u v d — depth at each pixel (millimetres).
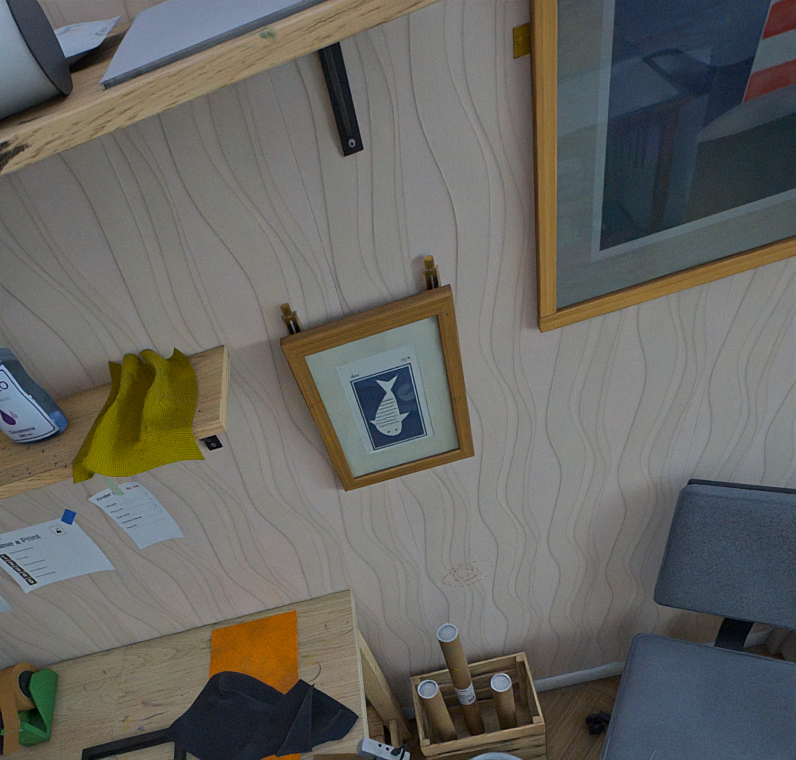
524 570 1393
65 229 710
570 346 918
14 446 849
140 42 485
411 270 796
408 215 740
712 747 1311
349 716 1179
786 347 966
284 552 1241
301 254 764
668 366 970
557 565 1392
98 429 764
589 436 1074
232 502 1107
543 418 1028
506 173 715
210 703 1293
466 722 1808
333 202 719
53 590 1257
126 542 1163
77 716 1377
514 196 737
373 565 1312
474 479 1130
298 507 1138
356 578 1344
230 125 647
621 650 1791
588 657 1804
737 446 1138
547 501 1205
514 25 607
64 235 715
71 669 1458
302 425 982
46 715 1371
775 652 1795
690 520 1157
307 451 1028
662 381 993
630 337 918
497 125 675
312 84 626
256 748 1197
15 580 1217
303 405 951
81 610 1325
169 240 733
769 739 1299
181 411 784
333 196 714
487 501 1184
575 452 1103
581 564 1399
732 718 1343
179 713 1308
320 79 624
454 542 1278
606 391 996
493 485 1149
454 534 1256
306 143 668
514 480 1144
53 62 462
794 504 1051
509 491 1168
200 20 472
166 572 1251
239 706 1254
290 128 655
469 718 1753
